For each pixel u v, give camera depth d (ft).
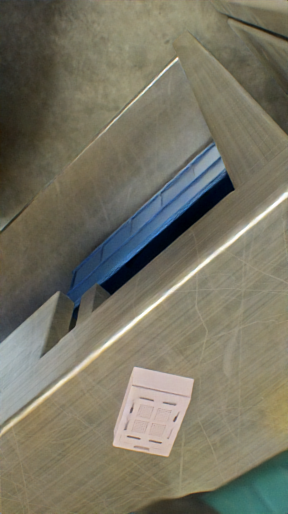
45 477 0.915
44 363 0.919
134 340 0.791
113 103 3.540
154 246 3.224
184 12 3.298
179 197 2.760
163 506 0.246
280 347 0.799
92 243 3.258
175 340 0.792
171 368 0.814
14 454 0.891
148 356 0.804
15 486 0.925
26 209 3.160
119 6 3.281
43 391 0.841
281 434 0.875
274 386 0.831
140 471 0.909
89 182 3.090
